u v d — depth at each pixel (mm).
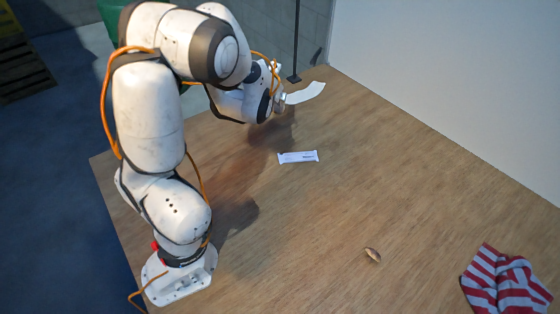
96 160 1147
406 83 1302
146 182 583
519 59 917
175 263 738
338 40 1521
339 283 831
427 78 1209
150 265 786
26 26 3648
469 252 896
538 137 969
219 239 922
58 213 1948
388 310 782
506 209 1004
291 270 856
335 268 861
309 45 1988
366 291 816
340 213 990
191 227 552
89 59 3367
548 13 810
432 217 981
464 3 975
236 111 845
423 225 960
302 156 1149
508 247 907
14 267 1691
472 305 779
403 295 809
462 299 801
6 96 2726
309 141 1230
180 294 798
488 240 924
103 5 2183
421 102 1283
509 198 1036
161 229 558
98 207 1985
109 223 1902
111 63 444
